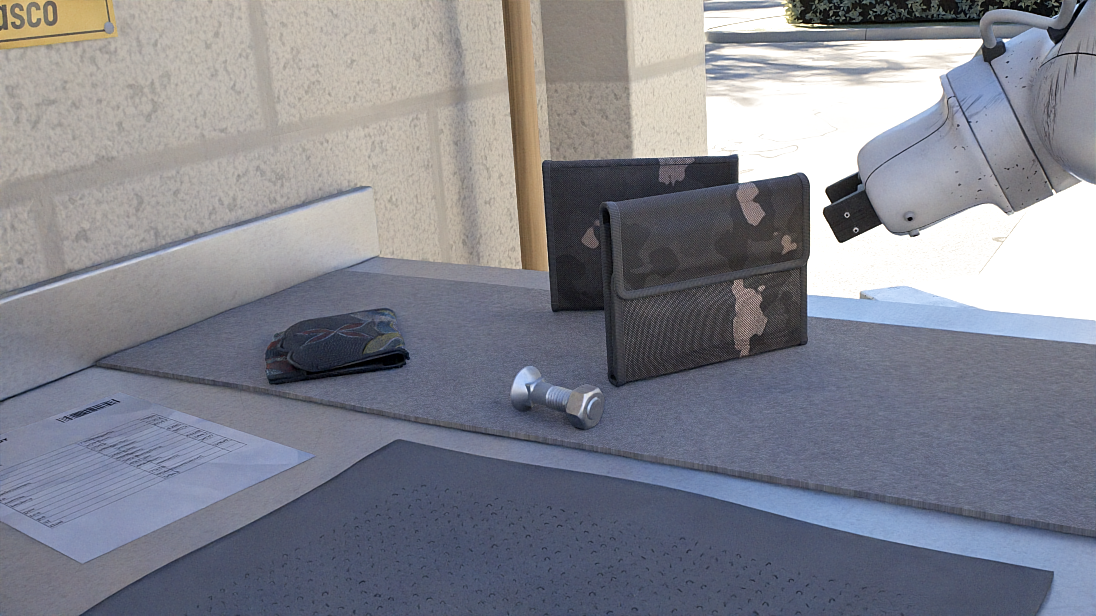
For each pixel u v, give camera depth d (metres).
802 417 0.553
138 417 0.622
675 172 0.702
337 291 0.840
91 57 0.711
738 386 0.599
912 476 0.483
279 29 0.849
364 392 0.629
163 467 0.553
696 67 1.265
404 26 0.976
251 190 0.840
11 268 0.677
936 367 0.606
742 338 0.628
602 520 0.465
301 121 0.879
